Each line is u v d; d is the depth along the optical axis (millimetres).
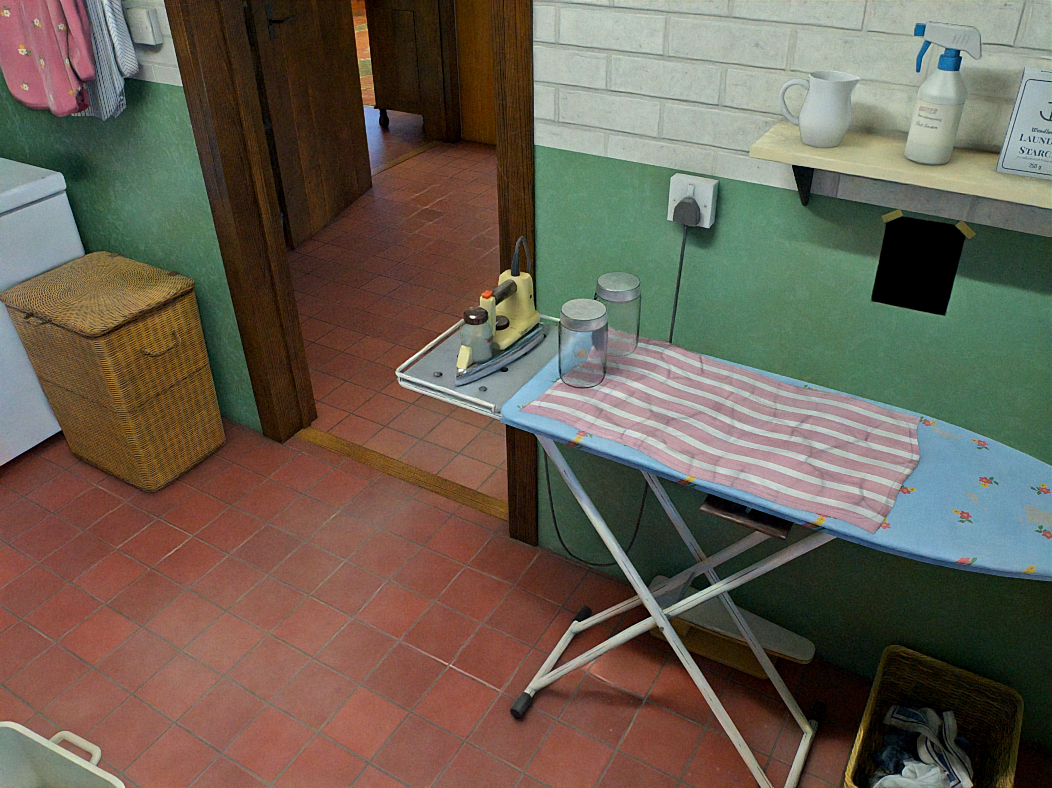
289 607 2223
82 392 2482
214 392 2702
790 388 1506
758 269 1635
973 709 1812
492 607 2216
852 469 1317
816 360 1667
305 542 2426
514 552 2382
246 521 2502
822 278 1577
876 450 1355
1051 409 1475
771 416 1437
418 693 1998
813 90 1309
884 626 1908
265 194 2426
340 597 2251
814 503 1252
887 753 1778
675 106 1558
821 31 1366
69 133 2587
